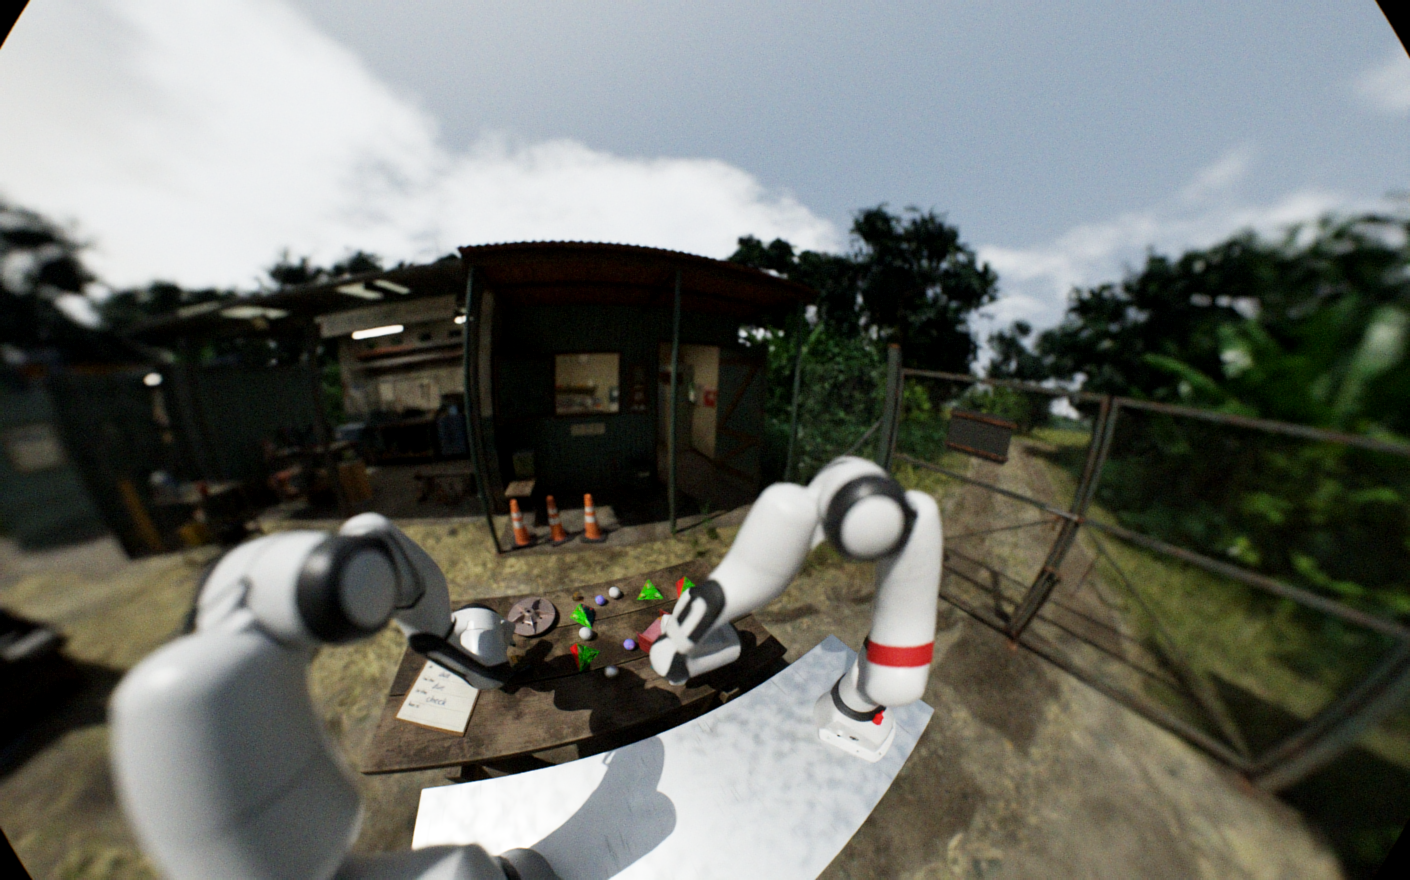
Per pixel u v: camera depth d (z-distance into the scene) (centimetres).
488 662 27.5
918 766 42.0
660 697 47.3
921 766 41.4
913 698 19.4
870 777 21.5
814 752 30.0
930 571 24.9
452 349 387.0
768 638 68.0
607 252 176.1
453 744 20.4
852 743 29.5
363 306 127.6
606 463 359.9
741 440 374.0
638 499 338.4
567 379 523.0
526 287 206.8
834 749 29.7
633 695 46.9
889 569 28.6
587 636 61.5
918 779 36.9
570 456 334.4
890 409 194.6
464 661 22.2
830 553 229.0
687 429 563.9
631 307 323.7
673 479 249.4
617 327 324.1
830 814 16.8
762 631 71.1
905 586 26.4
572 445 334.0
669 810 19.9
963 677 74.0
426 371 367.2
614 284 246.2
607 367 555.1
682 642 33.4
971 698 60.5
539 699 39.3
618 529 265.3
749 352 341.6
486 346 216.9
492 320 215.2
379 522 16.6
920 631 24.3
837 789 21.1
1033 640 65.9
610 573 197.8
